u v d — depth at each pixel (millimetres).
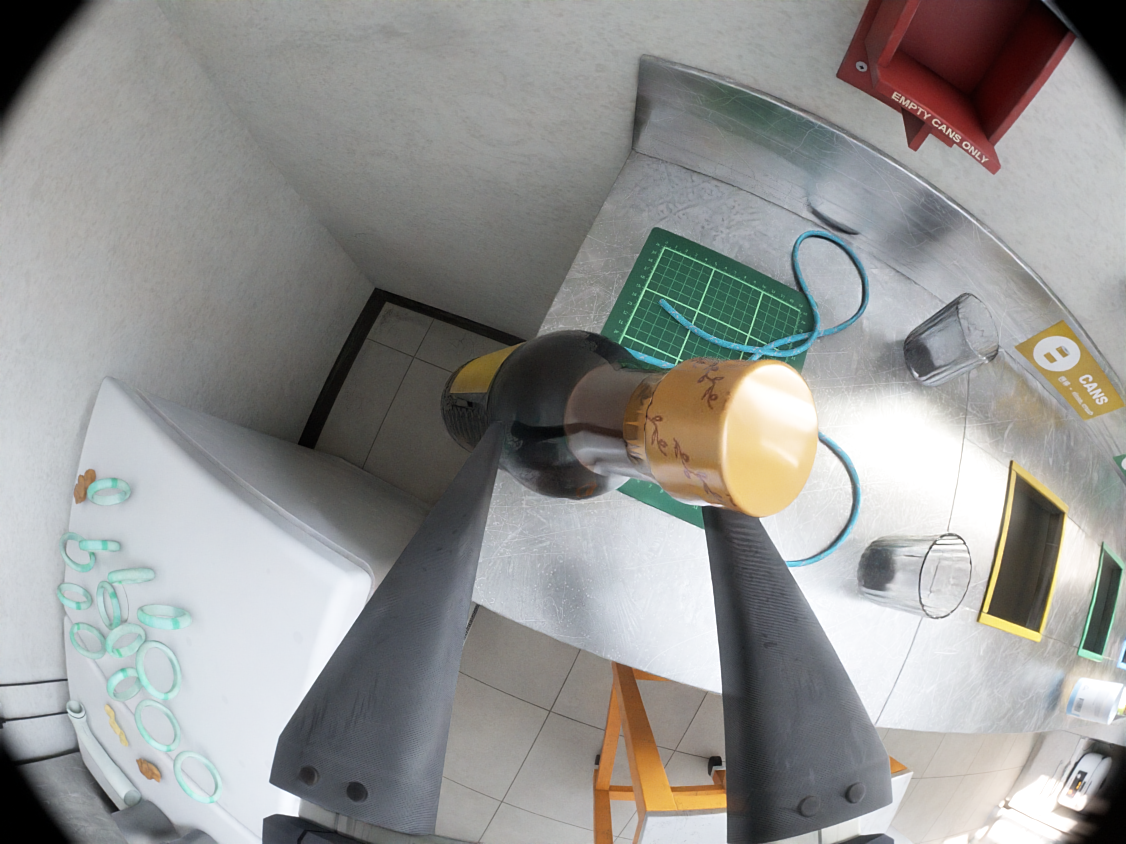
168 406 530
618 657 330
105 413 399
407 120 500
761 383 82
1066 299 238
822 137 293
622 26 279
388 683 78
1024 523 461
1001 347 367
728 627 92
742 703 76
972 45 115
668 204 408
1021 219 220
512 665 1159
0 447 242
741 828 56
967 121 151
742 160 371
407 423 1308
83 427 457
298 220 865
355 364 1354
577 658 1158
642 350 375
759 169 371
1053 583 296
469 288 1043
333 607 346
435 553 106
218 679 327
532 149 500
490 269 899
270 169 700
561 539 351
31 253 230
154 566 354
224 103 484
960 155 221
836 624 324
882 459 351
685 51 284
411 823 56
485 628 1184
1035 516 436
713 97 311
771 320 376
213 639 337
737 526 111
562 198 583
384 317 1382
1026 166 170
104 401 403
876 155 275
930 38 138
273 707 323
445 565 103
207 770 299
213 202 601
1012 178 194
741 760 67
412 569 101
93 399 472
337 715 70
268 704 323
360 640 85
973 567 321
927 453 349
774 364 84
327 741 65
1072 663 261
